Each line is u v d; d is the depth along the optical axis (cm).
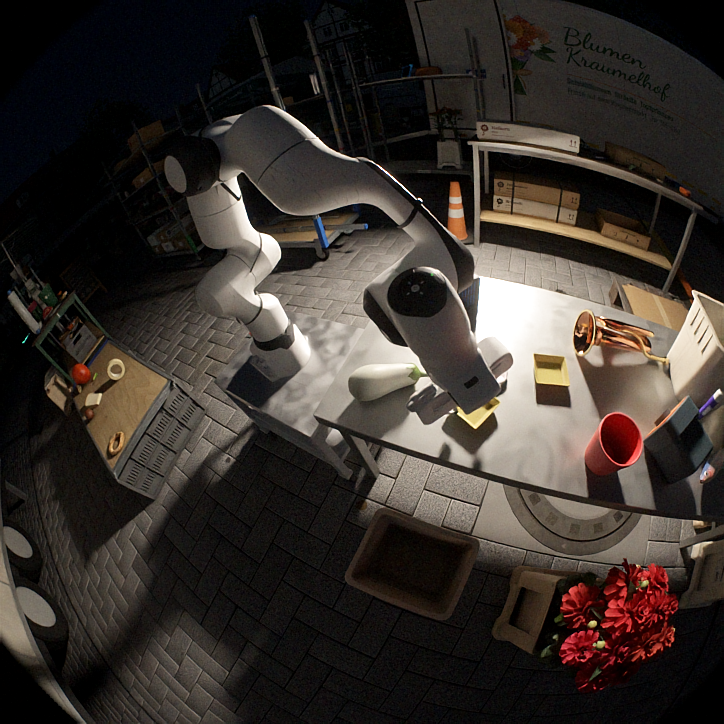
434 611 46.2
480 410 56.8
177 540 96.2
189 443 128.8
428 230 36.8
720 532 29.3
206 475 115.8
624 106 126.2
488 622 63.0
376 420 60.7
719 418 35.5
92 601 68.2
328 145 614.5
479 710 39.4
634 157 87.5
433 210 237.0
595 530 71.3
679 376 43.4
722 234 173.6
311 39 95.8
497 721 33.3
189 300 225.0
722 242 159.7
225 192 41.8
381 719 43.0
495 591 69.6
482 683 47.6
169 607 74.6
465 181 284.1
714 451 31.3
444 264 37.4
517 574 67.7
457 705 43.1
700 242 162.2
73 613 56.7
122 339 221.4
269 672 58.4
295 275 205.5
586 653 19.6
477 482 95.2
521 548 76.9
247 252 57.3
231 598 79.3
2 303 456.1
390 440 57.3
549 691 36.2
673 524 57.2
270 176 29.0
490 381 37.4
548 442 49.5
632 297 111.3
